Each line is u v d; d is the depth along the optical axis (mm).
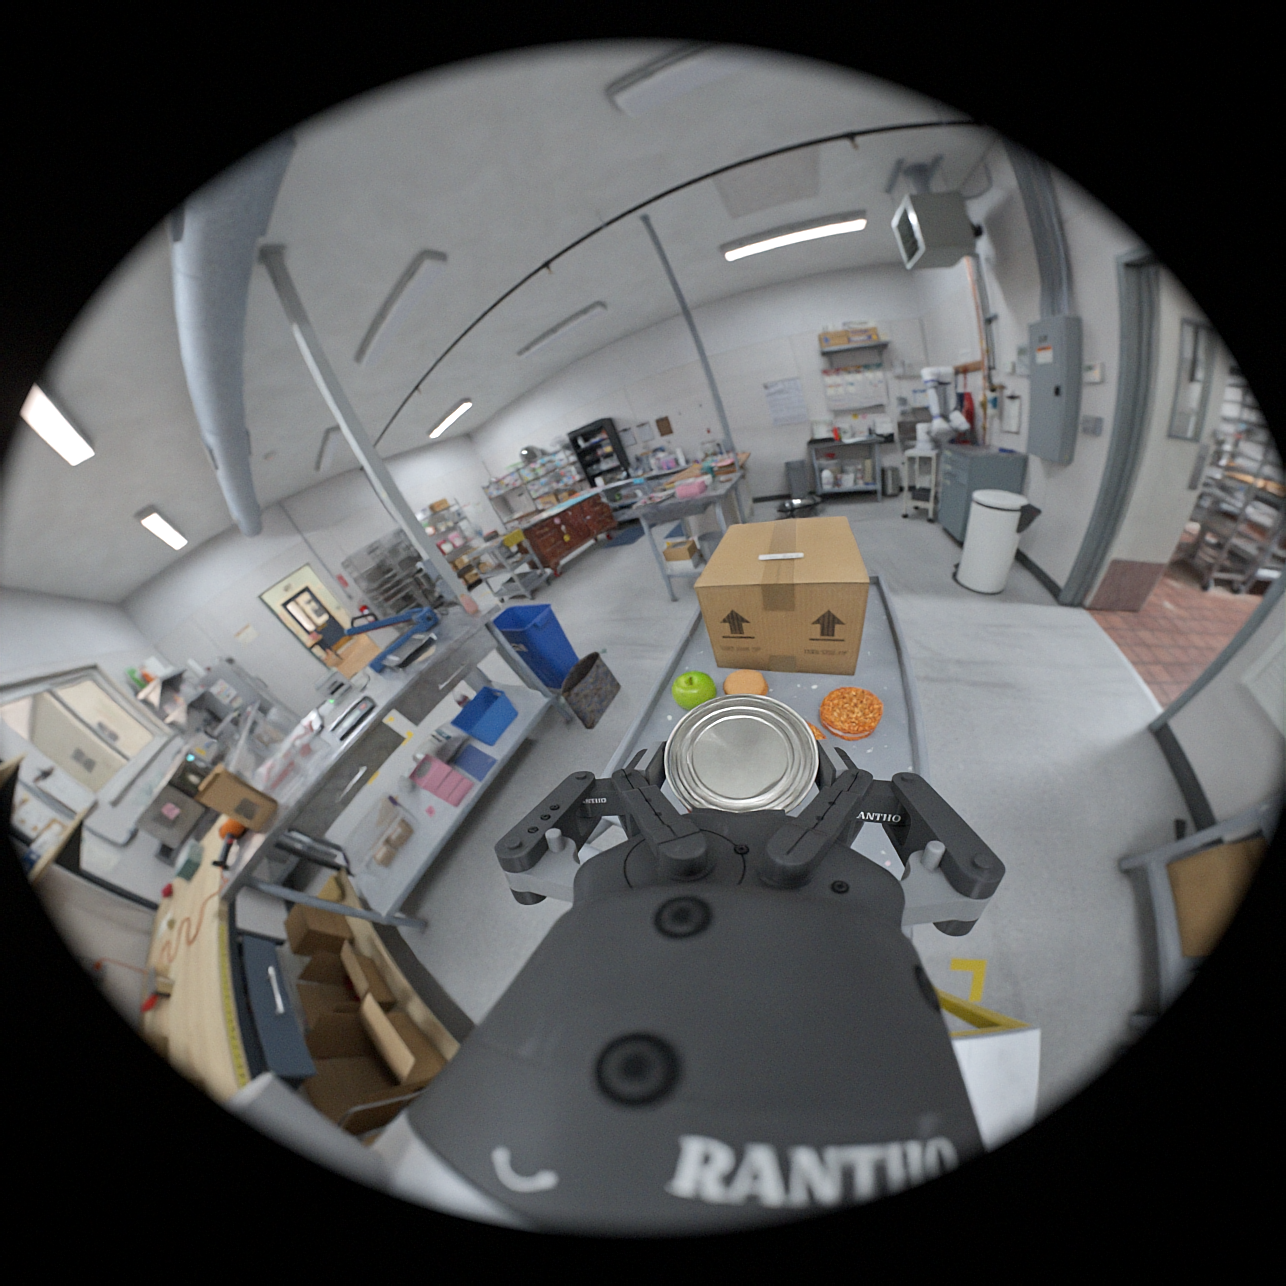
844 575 381
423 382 2242
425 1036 347
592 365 3485
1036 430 836
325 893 823
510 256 954
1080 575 867
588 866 67
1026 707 813
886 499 3083
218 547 2021
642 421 3973
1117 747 444
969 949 348
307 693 3227
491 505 5950
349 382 1506
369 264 547
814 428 2985
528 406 4323
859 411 2719
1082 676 722
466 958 731
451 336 1661
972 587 1444
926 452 1921
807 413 3033
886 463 3018
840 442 2723
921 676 1198
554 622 1765
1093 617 851
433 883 1053
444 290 1050
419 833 1063
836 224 764
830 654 464
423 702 1004
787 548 497
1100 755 481
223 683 1967
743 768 135
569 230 848
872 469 3094
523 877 69
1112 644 690
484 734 1375
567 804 98
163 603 1460
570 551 4097
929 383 1476
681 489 1844
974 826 629
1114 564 669
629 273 1514
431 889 1026
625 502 4626
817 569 414
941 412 1547
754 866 62
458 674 1135
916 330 1671
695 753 149
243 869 363
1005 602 1267
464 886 1027
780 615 455
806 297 1924
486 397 3591
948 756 867
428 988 603
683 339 2846
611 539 4883
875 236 847
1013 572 1405
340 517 3481
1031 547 1277
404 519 1139
